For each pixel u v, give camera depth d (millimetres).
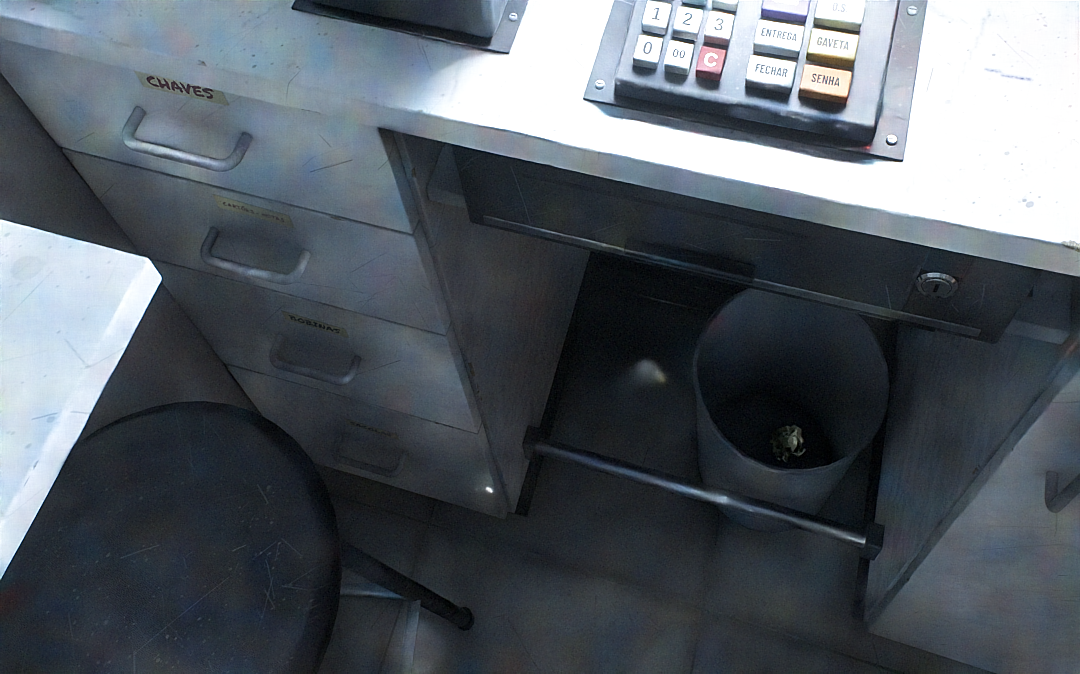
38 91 806
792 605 1414
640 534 1477
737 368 1492
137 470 839
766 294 1354
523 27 670
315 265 907
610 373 1605
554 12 674
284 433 863
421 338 966
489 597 1451
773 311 1388
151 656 765
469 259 951
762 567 1441
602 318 1653
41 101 818
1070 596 982
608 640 1410
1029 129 599
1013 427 796
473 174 714
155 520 815
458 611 1370
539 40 664
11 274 482
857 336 1327
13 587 802
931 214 577
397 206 776
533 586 1453
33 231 493
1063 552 908
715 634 1403
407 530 1508
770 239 667
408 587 1176
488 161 695
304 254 886
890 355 1514
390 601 1460
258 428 854
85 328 465
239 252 935
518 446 1340
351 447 1324
